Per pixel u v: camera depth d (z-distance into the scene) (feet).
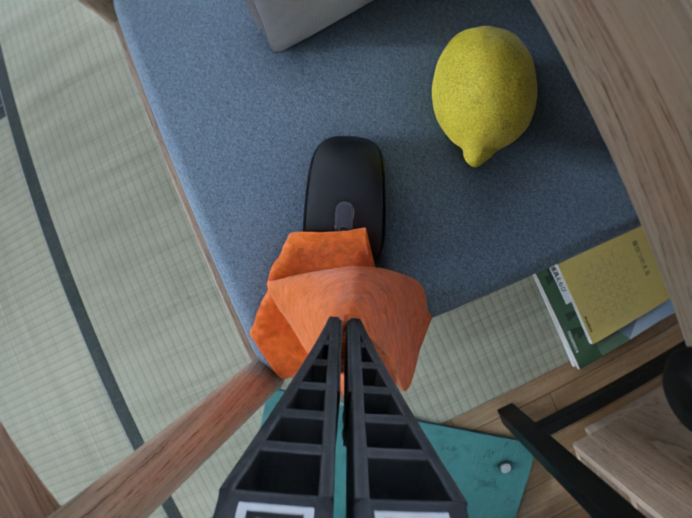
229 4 1.231
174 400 2.625
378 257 1.208
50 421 2.637
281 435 0.403
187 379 2.626
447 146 1.211
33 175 2.671
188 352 2.629
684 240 0.514
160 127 1.242
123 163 2.661
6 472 0.535
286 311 1.005
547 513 2.568
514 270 1.205
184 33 1.232
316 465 0.357
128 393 2.631
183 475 0.739
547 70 1.210
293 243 1.122
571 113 1.207
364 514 0.299
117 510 0.568
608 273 2.476
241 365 2.622
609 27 0.479
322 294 0.799
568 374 2.585
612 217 1.199
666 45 0.409
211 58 1.229
